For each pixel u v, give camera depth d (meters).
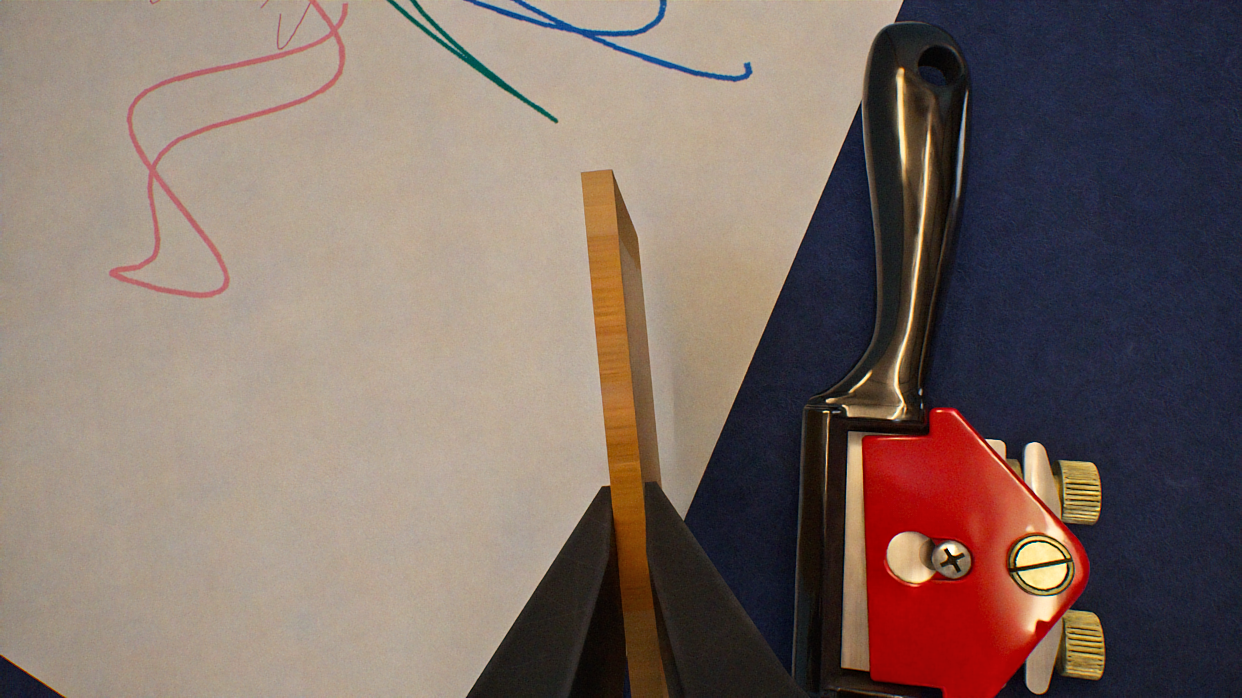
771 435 0.194
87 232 0.240
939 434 0.170
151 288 0.233
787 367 0.196
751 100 0.210
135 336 0.231
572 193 0.214
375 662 0.201
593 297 0.100
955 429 0.169
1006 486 0.163
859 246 0.198
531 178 0.217
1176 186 0.187
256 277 0.227
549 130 0.219
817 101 0.206
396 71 0.231
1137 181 0.189
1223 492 0.174
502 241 0.215
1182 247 0.184
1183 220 0.185
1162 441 0.178
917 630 0.165
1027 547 0.158
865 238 0.198
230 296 0.227
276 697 0.204
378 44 0.234
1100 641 0.161
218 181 0.235
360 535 0.208
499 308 0.212
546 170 0.217
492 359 0.210
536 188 0.216
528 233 0.214
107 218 0.240
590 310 0.207
